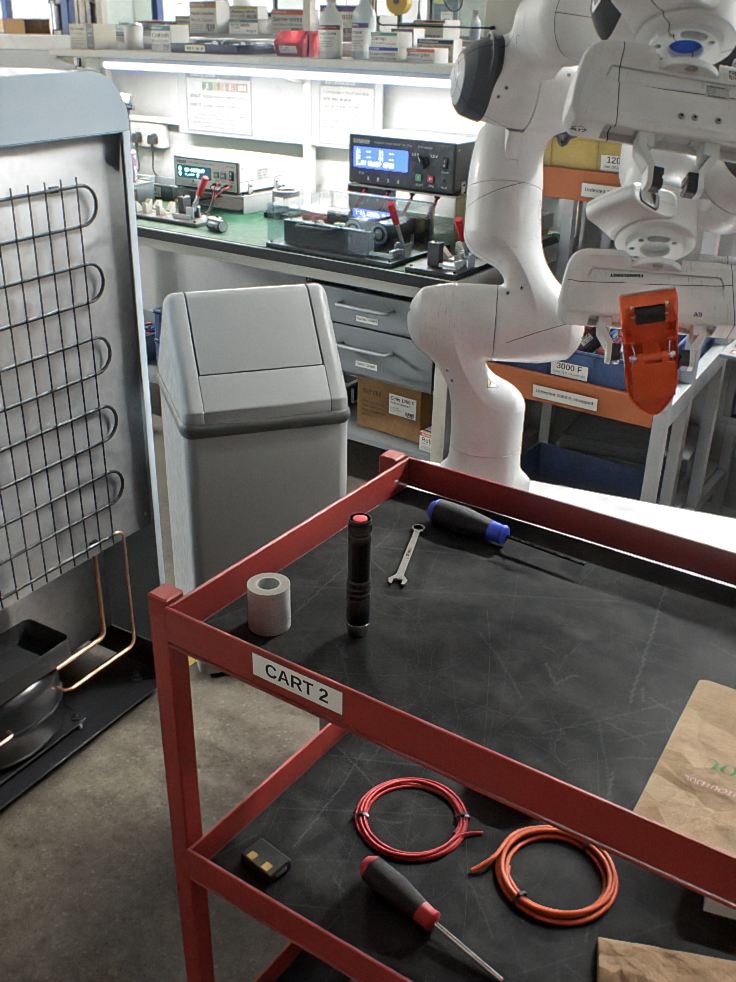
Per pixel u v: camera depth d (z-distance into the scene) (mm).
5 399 1596
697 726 845
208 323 1991
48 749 1935
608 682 902
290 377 2005
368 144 2780
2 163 1476
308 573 1067
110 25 3469
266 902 1016
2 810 1836
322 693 842
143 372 1840
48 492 1732
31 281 1583
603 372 2173
